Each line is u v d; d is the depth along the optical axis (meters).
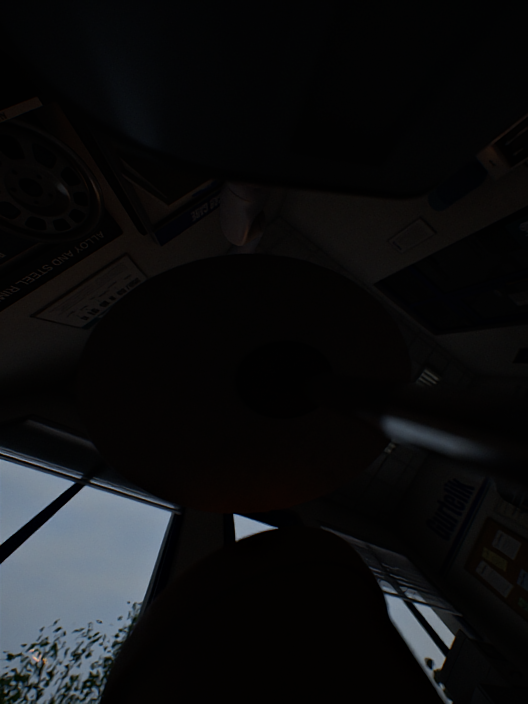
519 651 1.908
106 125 0.135
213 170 0.158
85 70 0.109
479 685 0.940
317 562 0.234
